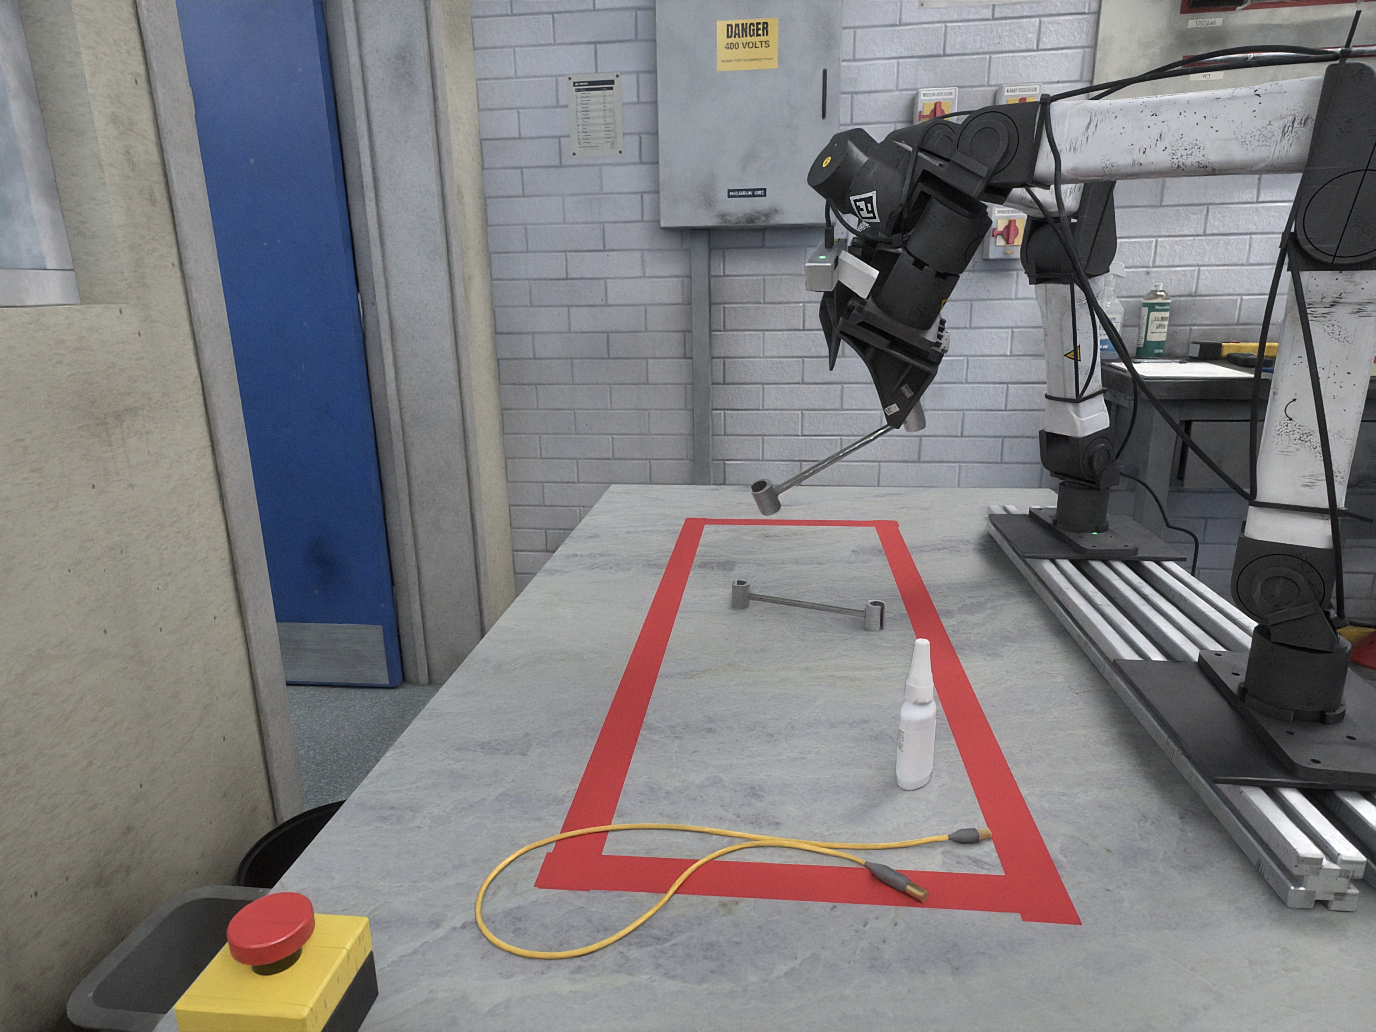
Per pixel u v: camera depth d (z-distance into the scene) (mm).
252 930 436
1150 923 538
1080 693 831
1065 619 979
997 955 515
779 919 546
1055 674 871
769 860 601
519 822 648
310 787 1995
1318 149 567
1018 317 2329
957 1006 480
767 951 520
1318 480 625
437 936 537
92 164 1119
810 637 970
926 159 726
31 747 1030
